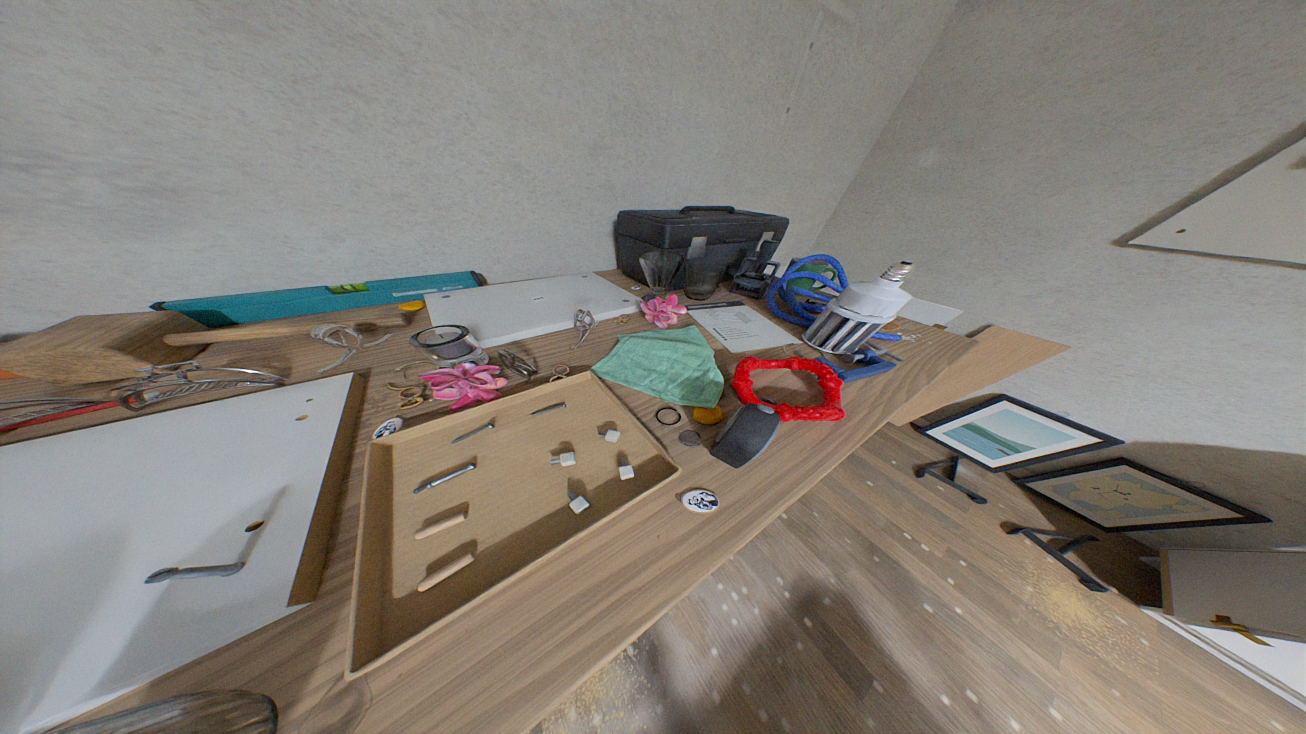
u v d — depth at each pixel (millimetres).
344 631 141
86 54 241
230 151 312
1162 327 622
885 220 928
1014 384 864
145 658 121
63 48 235
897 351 420
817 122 690
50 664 118
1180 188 540
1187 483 691
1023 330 795
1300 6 414
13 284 307
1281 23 427
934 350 429
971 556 744
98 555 150
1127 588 702
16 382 271
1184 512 703
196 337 306
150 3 238
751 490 218
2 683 113
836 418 263
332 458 209
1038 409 834
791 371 359
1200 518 688
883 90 718
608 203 579
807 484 225
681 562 174
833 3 504
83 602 135
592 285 549
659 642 575
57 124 256
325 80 308
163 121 280
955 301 883
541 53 373
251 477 190
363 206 399
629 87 448
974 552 753
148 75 260
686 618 608
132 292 354
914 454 1024
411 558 166
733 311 509
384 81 327
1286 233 480
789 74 563
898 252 941
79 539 156
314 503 178
